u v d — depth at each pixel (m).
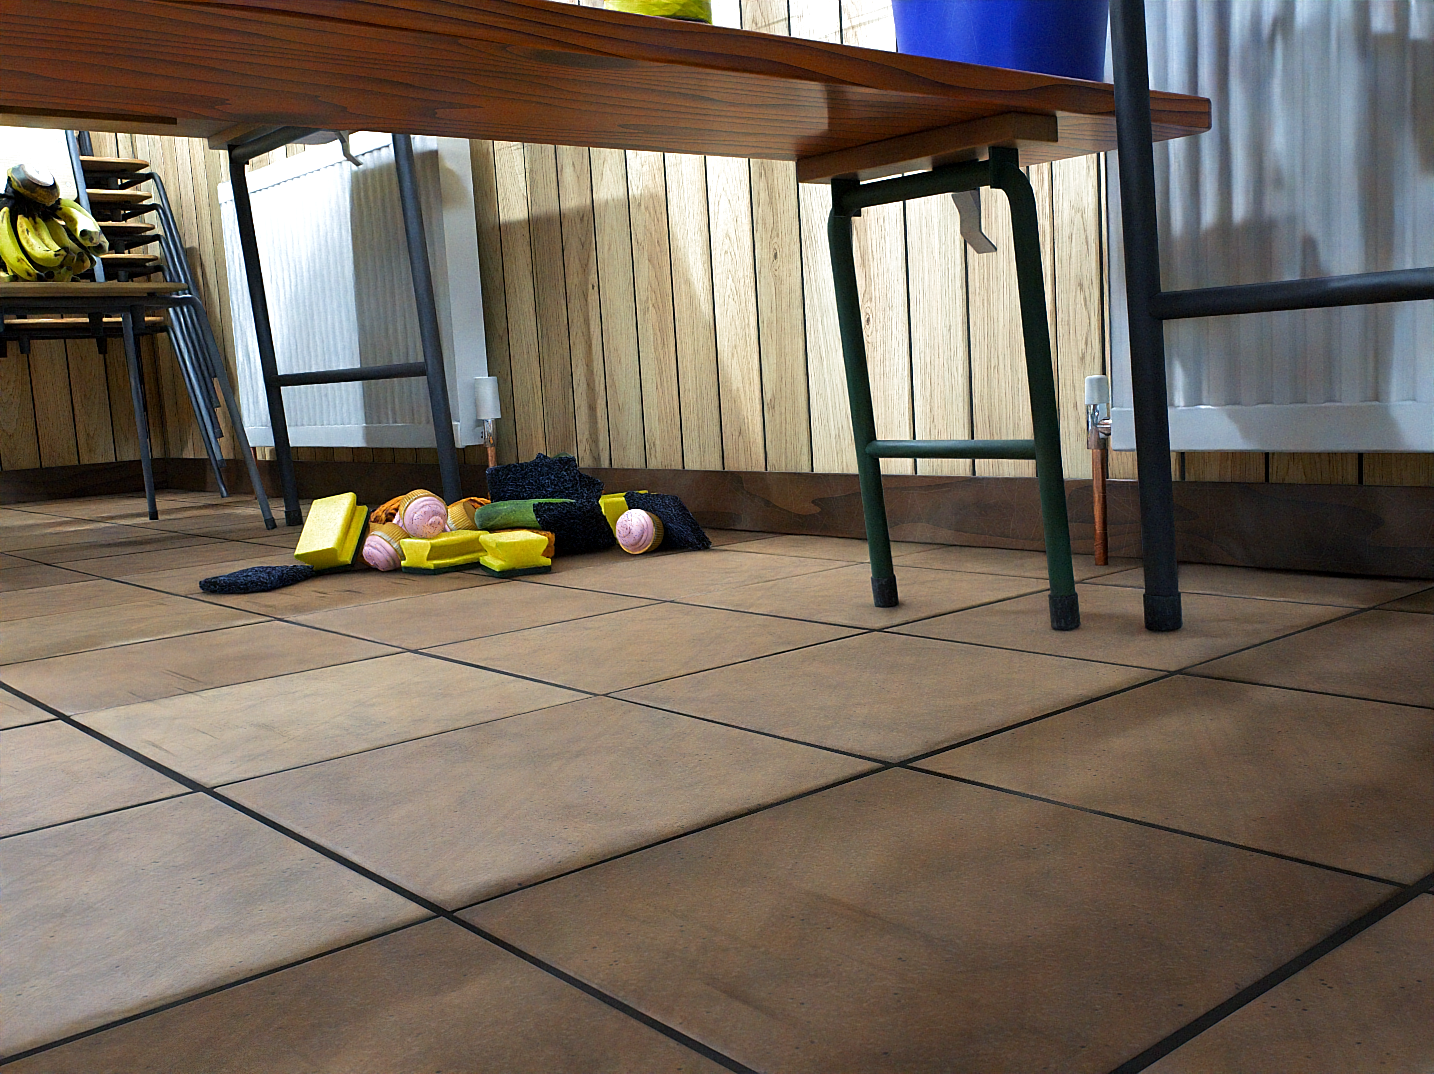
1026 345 1.177
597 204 2.301
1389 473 1.369
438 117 1.000
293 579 1.818
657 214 2.185
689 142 1.173
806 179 1.296
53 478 3.831
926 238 1.778
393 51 0.798
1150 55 1.400
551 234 2.413
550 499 1.962
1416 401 1.244
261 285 2.571
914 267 1.799
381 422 2.766
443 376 2.119
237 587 1.757
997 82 1.077
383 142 2.618
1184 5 1.366
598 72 0.884
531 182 2.439
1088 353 1.614
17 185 2.415
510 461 2.605
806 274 1.950
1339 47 1.260
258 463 3.505
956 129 1.158
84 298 2.478
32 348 3.786
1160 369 1.152
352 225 2.761
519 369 2.543
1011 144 1.147
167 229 3.454
